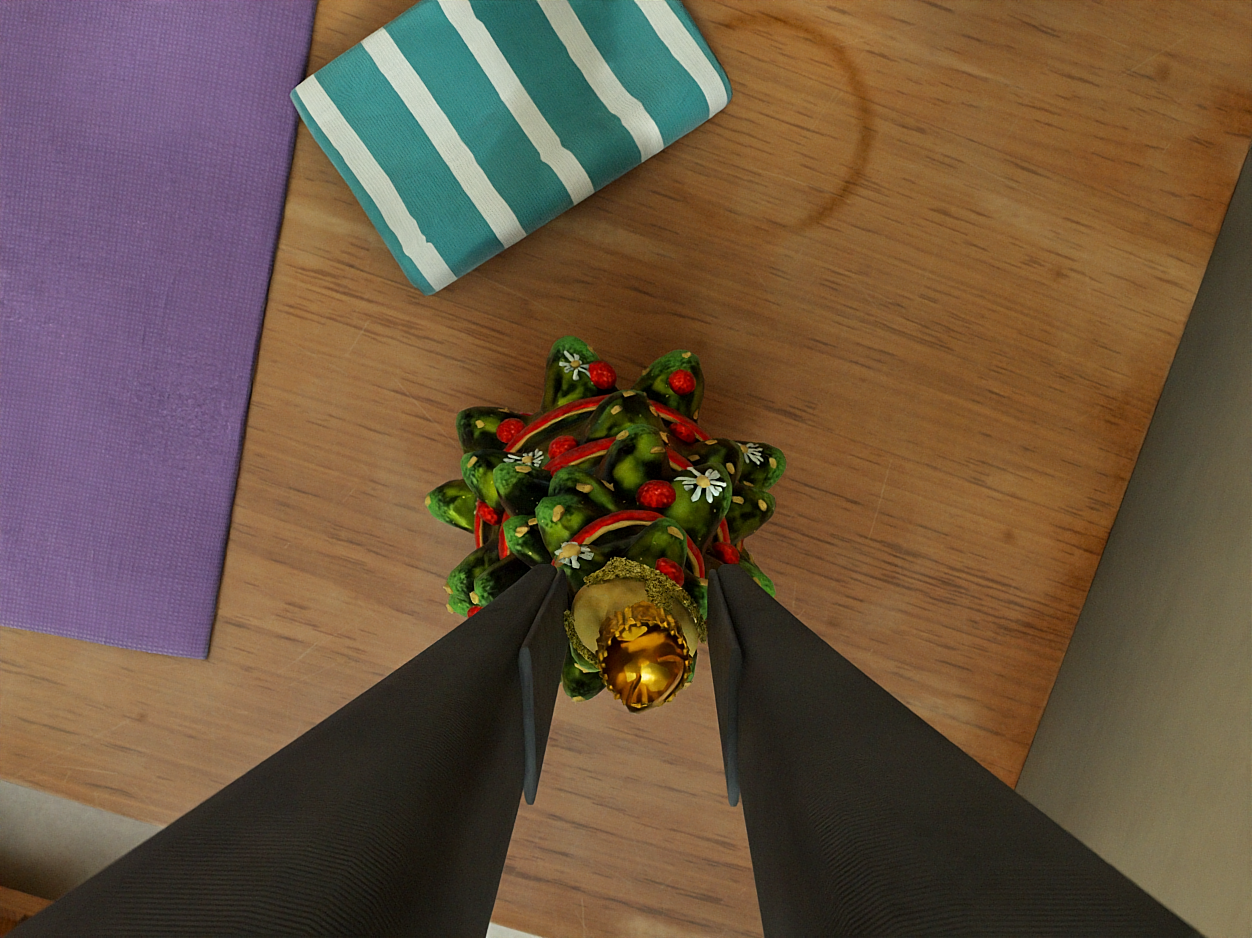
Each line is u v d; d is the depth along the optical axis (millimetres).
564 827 253
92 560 235
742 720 76
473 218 222
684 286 243
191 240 231
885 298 247
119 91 227
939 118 244
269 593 242
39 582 234
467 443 203
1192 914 248
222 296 233
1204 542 291
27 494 233
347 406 240
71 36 225
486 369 241
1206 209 251
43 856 1092
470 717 64
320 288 237
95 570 235
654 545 119
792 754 57
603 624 98
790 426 248
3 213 227
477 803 60
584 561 119
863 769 52
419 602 245
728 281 244
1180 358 334
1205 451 305
